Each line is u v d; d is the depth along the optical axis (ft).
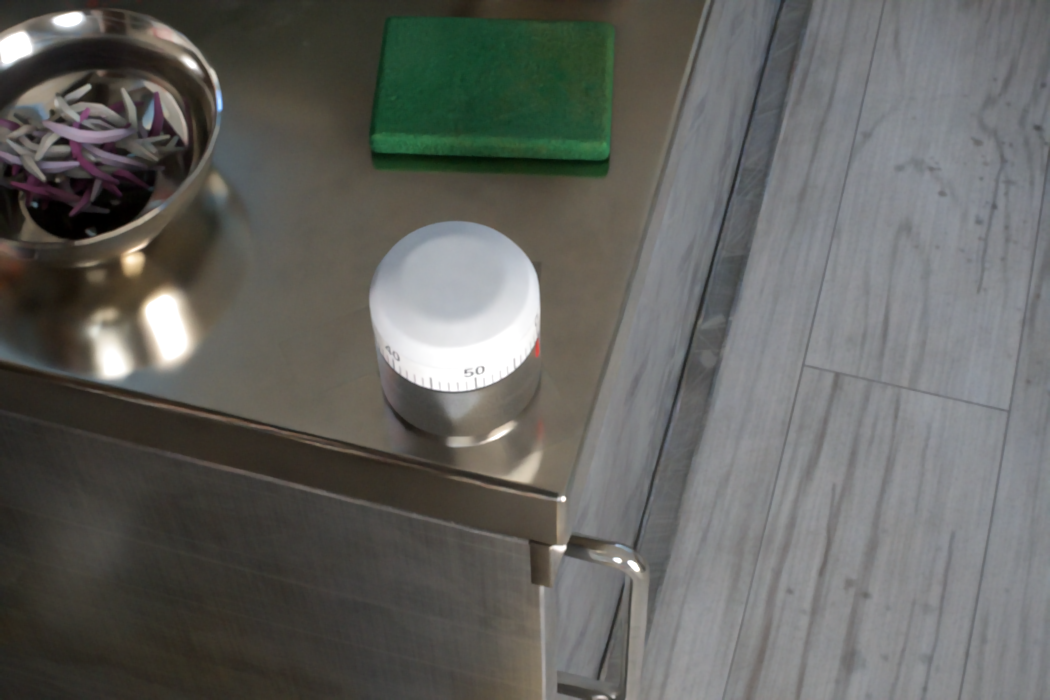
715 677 5.360
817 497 5.644
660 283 4.084
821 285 6.031
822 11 6.624
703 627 5.440
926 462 5.694
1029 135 6.323
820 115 6.383
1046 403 5.787
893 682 5.334
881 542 5.562
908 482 5.661
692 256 4.644
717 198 4.974
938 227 6.136
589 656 4.305
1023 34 6.555
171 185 2.676
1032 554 5.525
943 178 6.237
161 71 2.728
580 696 3.501
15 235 2.633
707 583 5.511
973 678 5.331
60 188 2.642
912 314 5.966
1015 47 6.524
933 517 5.598
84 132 2.612
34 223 2.671
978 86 6.436
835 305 5.990
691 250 4.589
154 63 2.728
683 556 5.558
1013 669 5.341
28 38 2.704
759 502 5.641
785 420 5.782
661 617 5.460
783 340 5.929
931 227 6.136
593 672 4.470
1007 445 5.715
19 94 2.736
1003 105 6.391
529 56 2.775
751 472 5.694
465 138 2.702
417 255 2.395
